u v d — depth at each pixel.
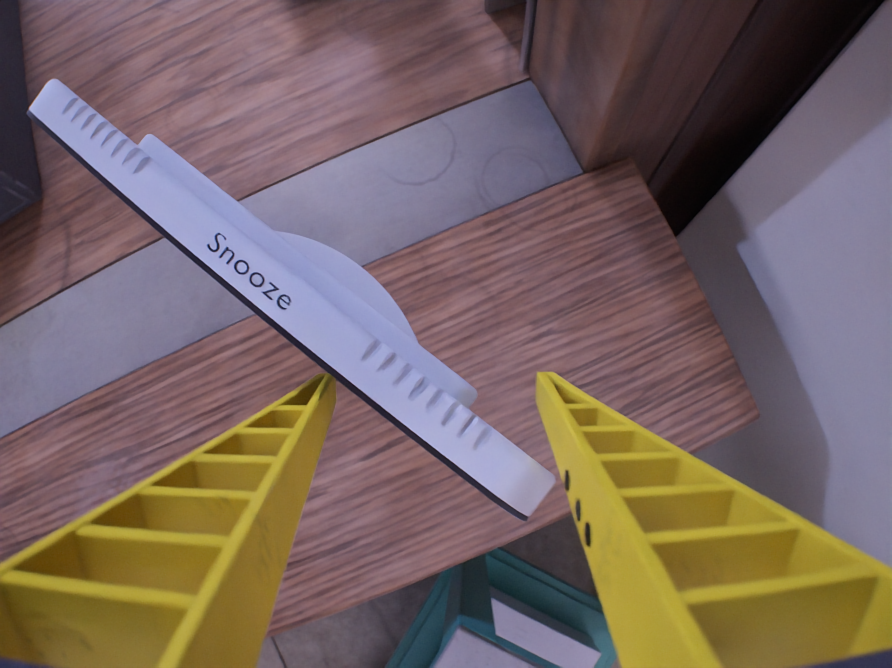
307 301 0.131
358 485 0.525
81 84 0.617
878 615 0.063
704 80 0.507
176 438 0.539
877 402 0.486
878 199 0.396
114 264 0.572
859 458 0.543
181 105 0.602
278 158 0.584
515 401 0.532
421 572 0.510
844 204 0.437
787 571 0.078
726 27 0.423
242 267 0.131
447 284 0.552
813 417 0.609
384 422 0.534
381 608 1.358
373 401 0.130
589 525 0.099
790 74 0.565
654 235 0.552
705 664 0.053
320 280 0.154
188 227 0.132
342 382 0.130
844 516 0.604
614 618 0.082
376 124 0.586
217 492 0.090
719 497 0.090
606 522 0.089
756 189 0.554
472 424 0.130
